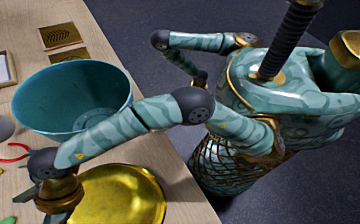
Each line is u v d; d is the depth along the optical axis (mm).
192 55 2049
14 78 979
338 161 1449
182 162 721
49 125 707
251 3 2553
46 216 349
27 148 745
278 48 425
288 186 1360
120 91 765
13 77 974
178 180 687
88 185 598
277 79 523
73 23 1243
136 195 584
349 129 1585
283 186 1360
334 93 467
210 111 323
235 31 2252
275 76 528
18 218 630
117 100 811
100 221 547
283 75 530
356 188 1351
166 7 2522
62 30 1206
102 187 594
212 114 333
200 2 2576
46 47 1125
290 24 376
